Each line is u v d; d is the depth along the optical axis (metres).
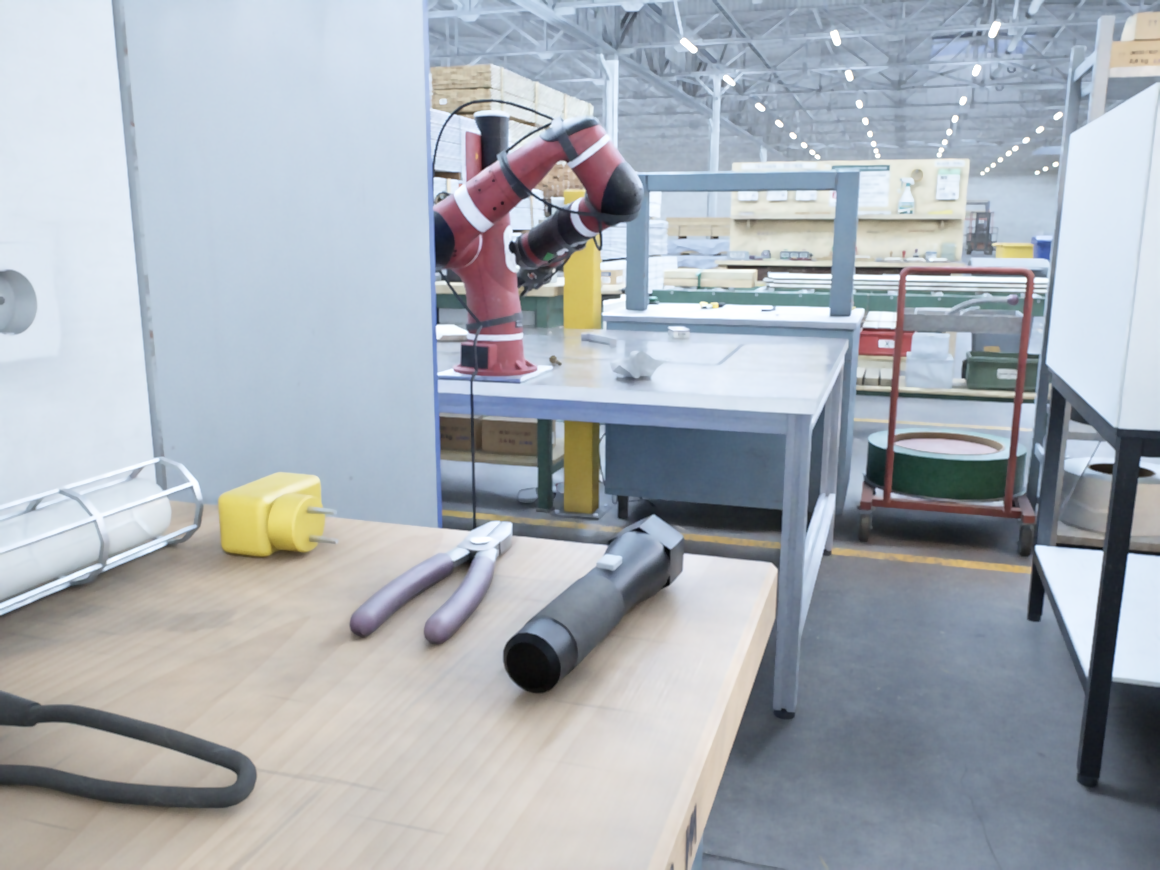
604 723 0.411
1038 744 2.157
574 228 2.205
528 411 2.302
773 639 2.707
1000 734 2.199
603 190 2.070
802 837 1.822
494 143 2.276
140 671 0.457
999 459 3.468
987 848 1.792
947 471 3.475
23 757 0.383
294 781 0.367
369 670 0.459
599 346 3.031
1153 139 1.722
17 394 0.640
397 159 1.093
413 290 1.151
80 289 0.684
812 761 2.084
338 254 0.993
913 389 5.117
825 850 1.784
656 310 3.841
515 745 0.393
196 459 0.810
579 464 3.841
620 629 0.508
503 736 0.400
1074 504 3.418
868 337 6.983
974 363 5.094
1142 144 1.774
